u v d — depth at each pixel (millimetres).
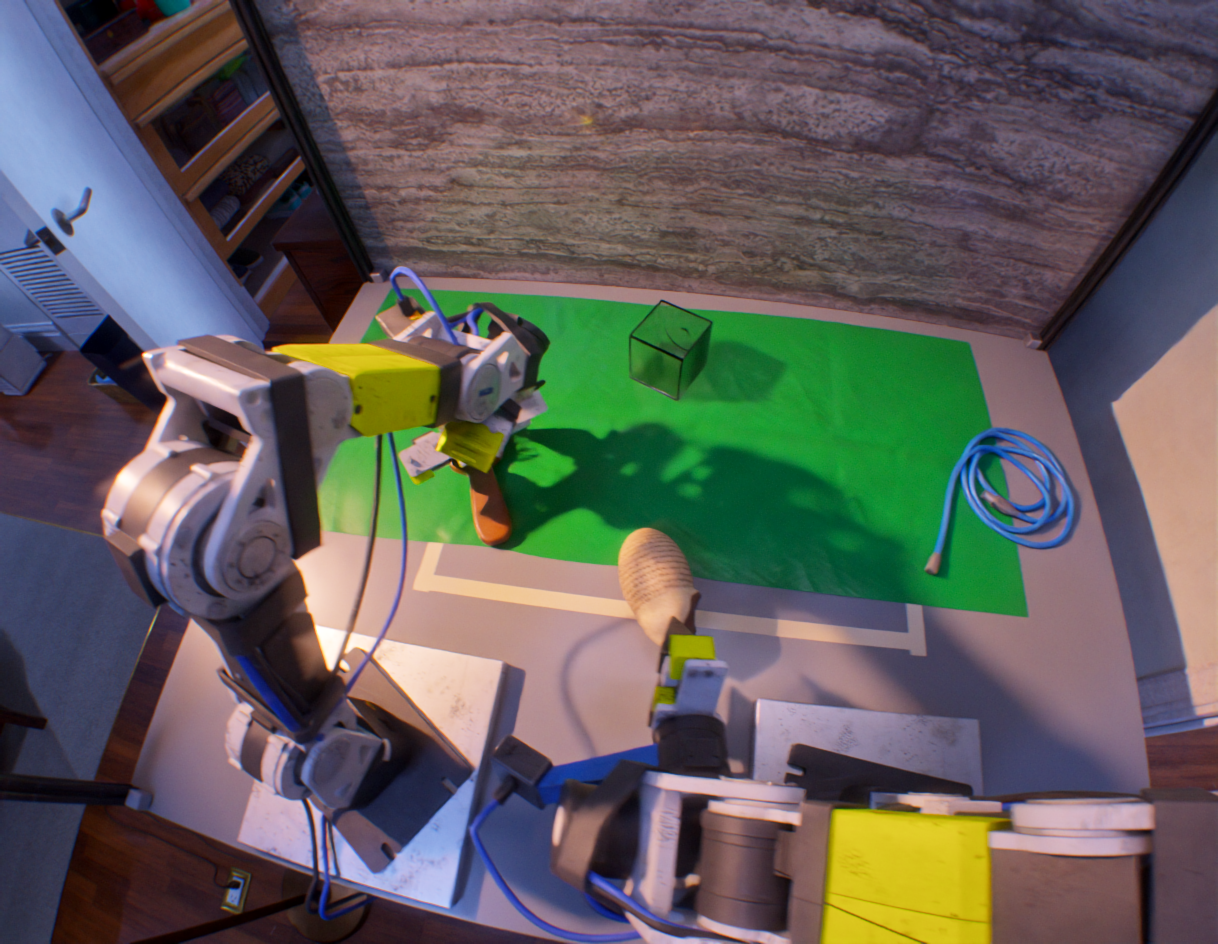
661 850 247
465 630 533
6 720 1136
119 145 1183
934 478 596
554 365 695
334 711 323
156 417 1819
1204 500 600
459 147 596
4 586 1491
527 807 454
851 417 640
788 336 710
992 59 407
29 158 700
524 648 523
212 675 512
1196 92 356
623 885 287
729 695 496
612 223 672
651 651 518
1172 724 630
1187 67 340
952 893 148
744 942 209
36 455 1772
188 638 532
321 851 419
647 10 438
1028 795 273
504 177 629
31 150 711
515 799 457
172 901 1070
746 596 541
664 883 240
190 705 497
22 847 1092
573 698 499
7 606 1454
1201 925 88
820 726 462
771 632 523
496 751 349
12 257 1549
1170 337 670
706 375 679
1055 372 974
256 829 426
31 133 721
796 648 514
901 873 165
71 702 1305
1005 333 707
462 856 424
